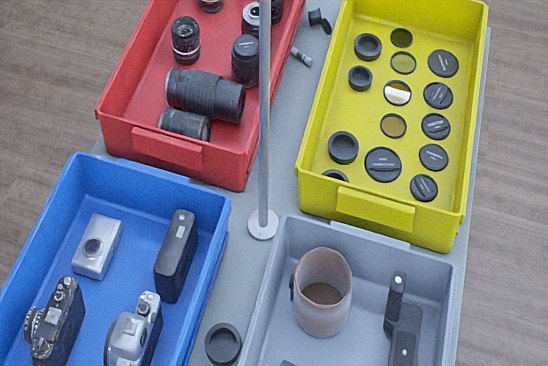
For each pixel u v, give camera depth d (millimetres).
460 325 2159
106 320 1270
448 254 1368
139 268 1330
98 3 2933
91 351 1237
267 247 1369
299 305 1234
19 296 1237
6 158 2478
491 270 2267
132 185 1366
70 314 1209
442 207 1420
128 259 1340
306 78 1619
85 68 2726
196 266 1335
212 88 1486
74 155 1358
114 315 1276
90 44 2799
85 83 2682
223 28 1696
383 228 1372
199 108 1499
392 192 1439
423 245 1367
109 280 1315
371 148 1501
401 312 1253
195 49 1631
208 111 1496
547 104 2669
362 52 1637
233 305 1299
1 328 1197
